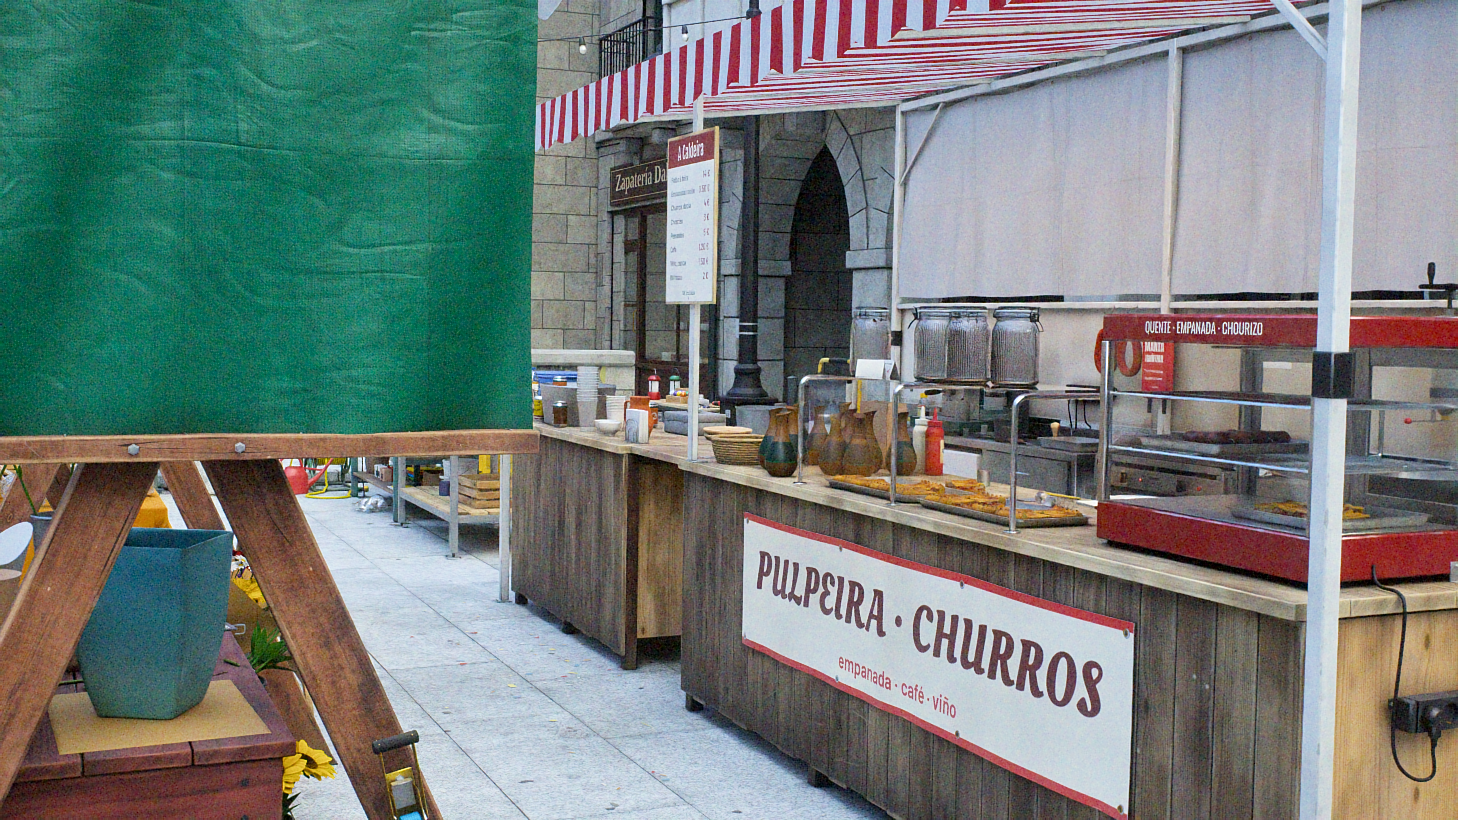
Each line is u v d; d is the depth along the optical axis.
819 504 4.423
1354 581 2.977
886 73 6.669
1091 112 6.695
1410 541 2.938
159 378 2.059
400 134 2.163
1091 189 6.677
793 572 4.563
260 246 2.094
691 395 5.233
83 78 1.997
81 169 2.010
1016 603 3.523
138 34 2.030
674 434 6.504
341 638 2.218
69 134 1.992
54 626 2.060
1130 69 6.452
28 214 1.973
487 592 7.602
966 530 3.684
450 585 7.782
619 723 5.182
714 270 5.026
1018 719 3.512
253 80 2.075
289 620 2.187
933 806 3.866
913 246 8.011
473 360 2.243
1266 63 5.739
